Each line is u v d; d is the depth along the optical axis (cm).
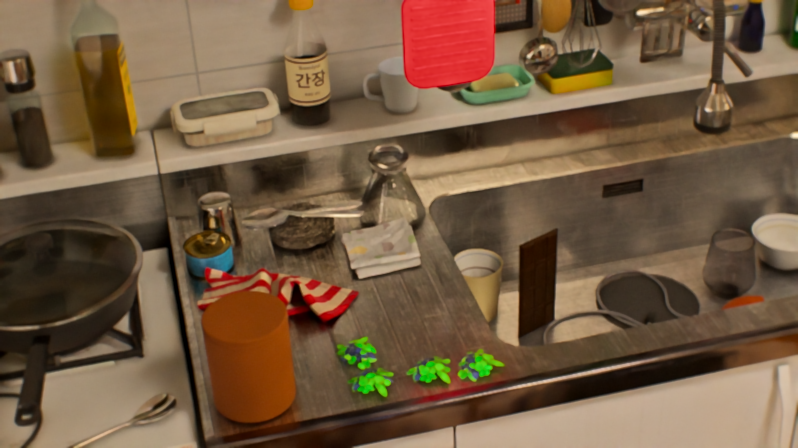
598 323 187.1
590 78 188.5
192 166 177.5
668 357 149.3
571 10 192.1
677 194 196.6
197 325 159.5
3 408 150.3
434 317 158.8
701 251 201.8
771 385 158.7
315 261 171.0
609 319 188.5
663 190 195.5
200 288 166.6
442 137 186.5
